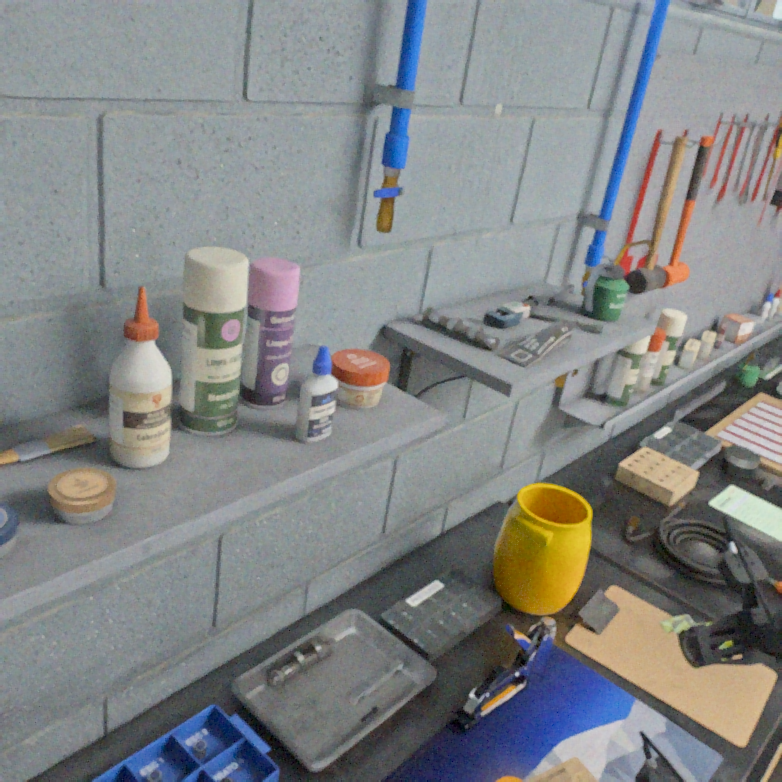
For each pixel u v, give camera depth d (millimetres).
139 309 740
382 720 1193
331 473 867
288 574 1335
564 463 2089
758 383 2821
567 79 1365
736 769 1249
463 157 1234
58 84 732
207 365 831
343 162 1045
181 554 1118
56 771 1080
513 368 1163
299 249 1048
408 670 1328
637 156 1638
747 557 1023
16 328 798
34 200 760
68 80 738
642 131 1609
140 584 1079
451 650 1393
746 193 2051
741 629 1012
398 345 1307
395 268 1218
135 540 694
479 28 1140
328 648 1325
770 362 2941
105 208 817
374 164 1091
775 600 1691
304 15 905
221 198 921
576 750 1235
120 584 1051
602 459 2145
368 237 1142
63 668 1034
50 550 667
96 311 858
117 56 763
